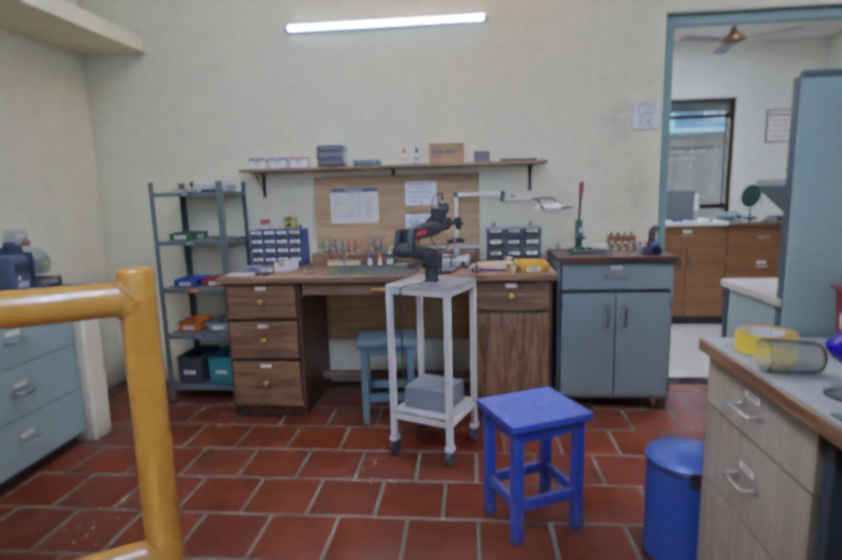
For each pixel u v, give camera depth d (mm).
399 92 3226
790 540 1138
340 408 3133
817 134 1429
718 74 7190
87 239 3380
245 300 2936
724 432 1430
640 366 2929
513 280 2748
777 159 7296
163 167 3436
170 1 3262
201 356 3558
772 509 1205
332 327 3477
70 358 2661
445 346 2350
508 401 2007
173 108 3368
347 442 2704
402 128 3259
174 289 3186
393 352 2494
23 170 2902
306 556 1863
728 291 1834
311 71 3253
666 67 3104
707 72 7198
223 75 3306
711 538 1517
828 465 1027
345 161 3232
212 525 2053
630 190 3196
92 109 3417
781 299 1518
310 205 3389
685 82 7243
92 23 2856
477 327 2841
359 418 2987
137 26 3305
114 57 3349
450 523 2023
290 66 3260
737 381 1356
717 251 4613
